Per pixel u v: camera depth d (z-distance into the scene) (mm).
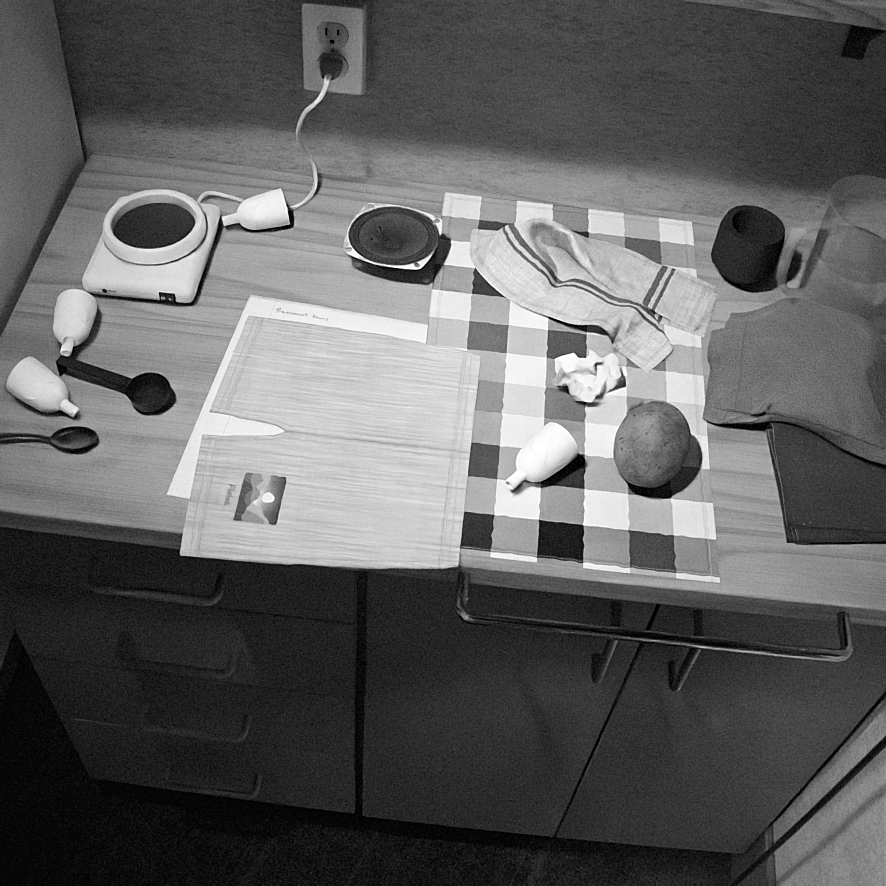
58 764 1752
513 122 1306
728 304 1268
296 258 1271
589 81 1252
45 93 1231
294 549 1025
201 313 1208
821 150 1290
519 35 1215
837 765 1356
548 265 1264
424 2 1195
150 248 1218
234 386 1142
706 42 1197
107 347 1169
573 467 1106
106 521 1033
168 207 1263
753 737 1315
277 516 1045
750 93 1241
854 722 1264
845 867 1279
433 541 1037
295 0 1206
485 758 1429
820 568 1048
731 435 1145
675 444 1052
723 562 1046
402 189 1360
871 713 1273
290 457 1089
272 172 1366
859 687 1197
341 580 1117
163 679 1340
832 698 1221
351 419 1123
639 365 1196
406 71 1266
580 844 1726
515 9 1191
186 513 1044
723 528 1071
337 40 1180
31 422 1100
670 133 1296
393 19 1214
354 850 1700
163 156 1392
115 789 1734
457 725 1358
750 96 1244
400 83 1279
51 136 1267
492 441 1120
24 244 1231
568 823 1588
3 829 1678
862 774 1273
